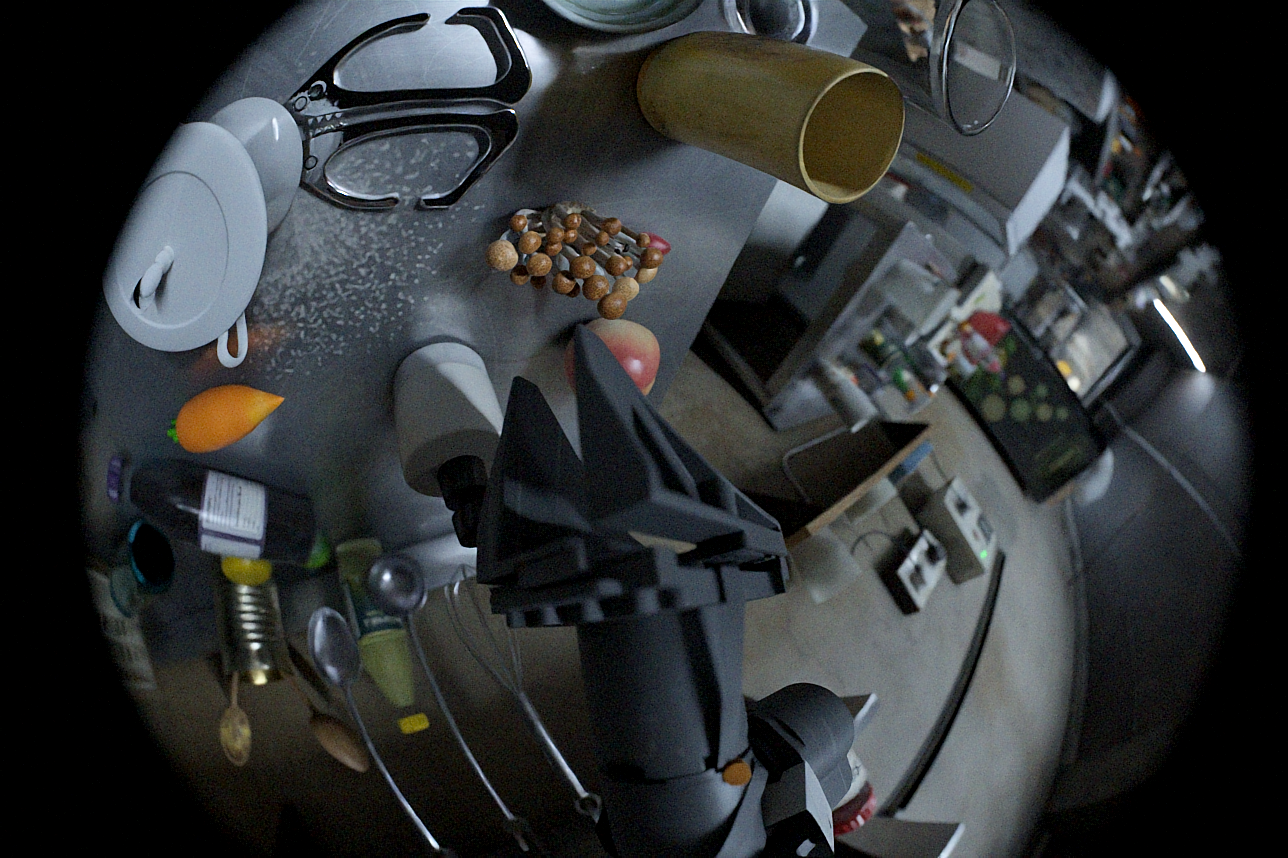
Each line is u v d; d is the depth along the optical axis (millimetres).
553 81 107
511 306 228
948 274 722
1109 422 2441
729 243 279
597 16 72
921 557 717
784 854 68
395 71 57
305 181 70
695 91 99
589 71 109
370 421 226
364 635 251
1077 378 3830
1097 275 2257
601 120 141
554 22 73
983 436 1723
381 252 138
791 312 1316
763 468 761
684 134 132
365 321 164
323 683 252
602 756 87
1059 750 477
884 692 524
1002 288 2341
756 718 121
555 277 165
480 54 74
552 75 103
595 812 198
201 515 96
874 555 730
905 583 649
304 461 201
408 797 216
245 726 107
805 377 804
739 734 90
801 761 99
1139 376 1763
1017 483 1619
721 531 114
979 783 398
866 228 1008
